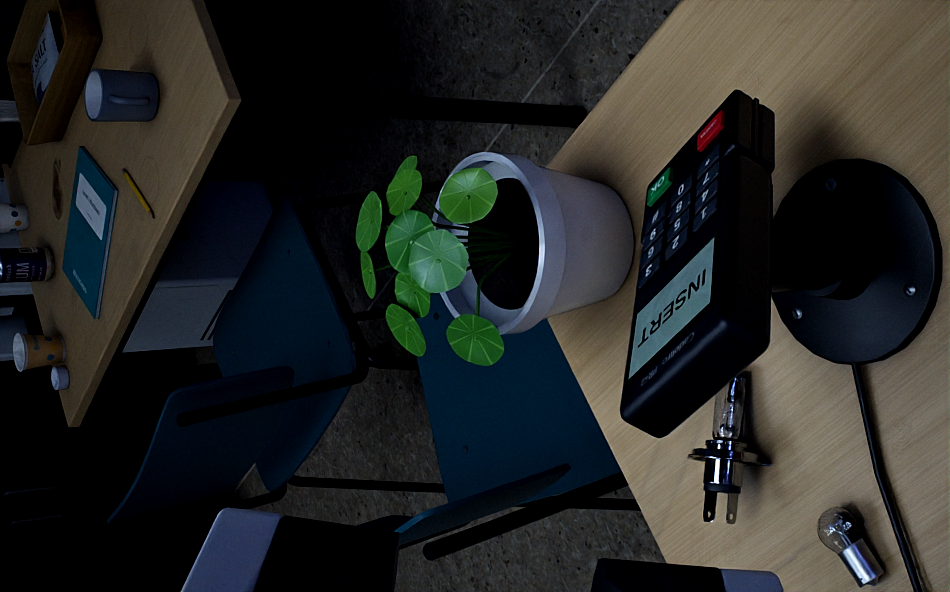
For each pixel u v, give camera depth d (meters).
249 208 3.016
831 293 0.610
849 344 0.629
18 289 2.534
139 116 1.834
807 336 0.651
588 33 2.150
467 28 2.425
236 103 1.670
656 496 0.755
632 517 2.124
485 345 0.690
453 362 1.750
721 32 0.695
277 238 2.145
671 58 0.727
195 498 2.052
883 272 0.608
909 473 0.610
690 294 0.517
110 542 2.976
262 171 3.135
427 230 0.669
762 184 0.551
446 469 1.763
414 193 0.679
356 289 2.799
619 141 0.766
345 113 1.861
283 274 2.137
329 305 2.003
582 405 1.538
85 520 2.975
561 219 0.700
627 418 0.525
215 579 0.085
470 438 1.725
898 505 0.616
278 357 2.174
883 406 0.622
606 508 1.922
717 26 0.697
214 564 0.087
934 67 0.587
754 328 0.482
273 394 1.832
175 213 1.828
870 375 0.627
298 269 2.088
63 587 2.840
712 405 0.716
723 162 0.560
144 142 1.893
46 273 2.259
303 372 2.102
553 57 2.227
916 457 0.607
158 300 2.789
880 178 0.609
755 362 0.688
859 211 0.618
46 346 2.216
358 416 2.821
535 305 0.705
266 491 3.209
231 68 1.775
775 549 0.682
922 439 0.604
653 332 0.534
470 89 2.427
